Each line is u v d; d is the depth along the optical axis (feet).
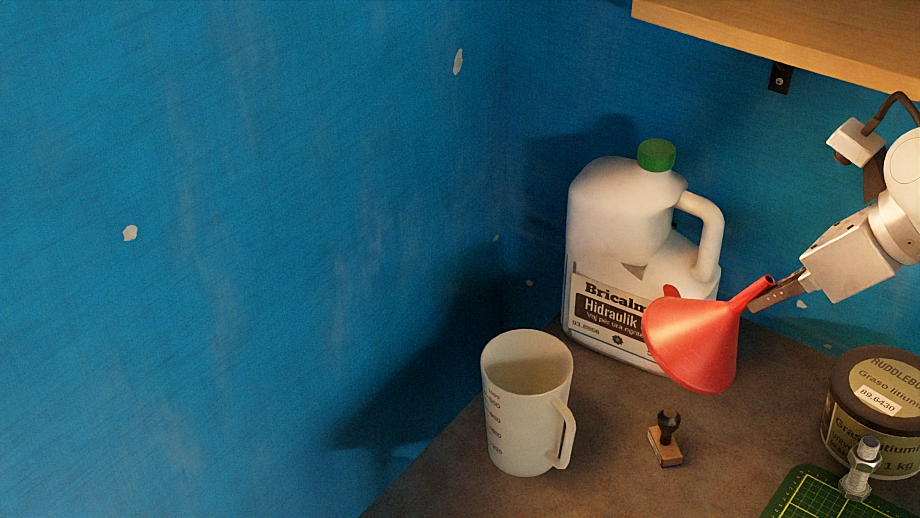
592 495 4.154
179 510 4.279
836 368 4.210
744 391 4.553
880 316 4.458
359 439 5.246
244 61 3.570
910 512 4.095
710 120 4.444
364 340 4.909
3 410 3.346
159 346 3.790
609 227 4.248
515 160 5.294
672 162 4.116
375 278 4.772
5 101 2.922
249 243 3.960
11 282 3.171
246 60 3.576
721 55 4.250
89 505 3.838
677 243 4.445
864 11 3.364
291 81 3.796
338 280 4.536
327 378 4.779
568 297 4.645
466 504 4.131
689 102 4.461
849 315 4.549
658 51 4.421
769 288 3.394
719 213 4.142
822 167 4.243
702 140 4.523
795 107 4.173
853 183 4.199
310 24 3.762
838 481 4.190
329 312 4.578
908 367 4.216
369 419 5.248
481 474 4.237
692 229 4.820
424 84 4.480
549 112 4.978
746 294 3.396
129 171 3.357
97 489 3.837
